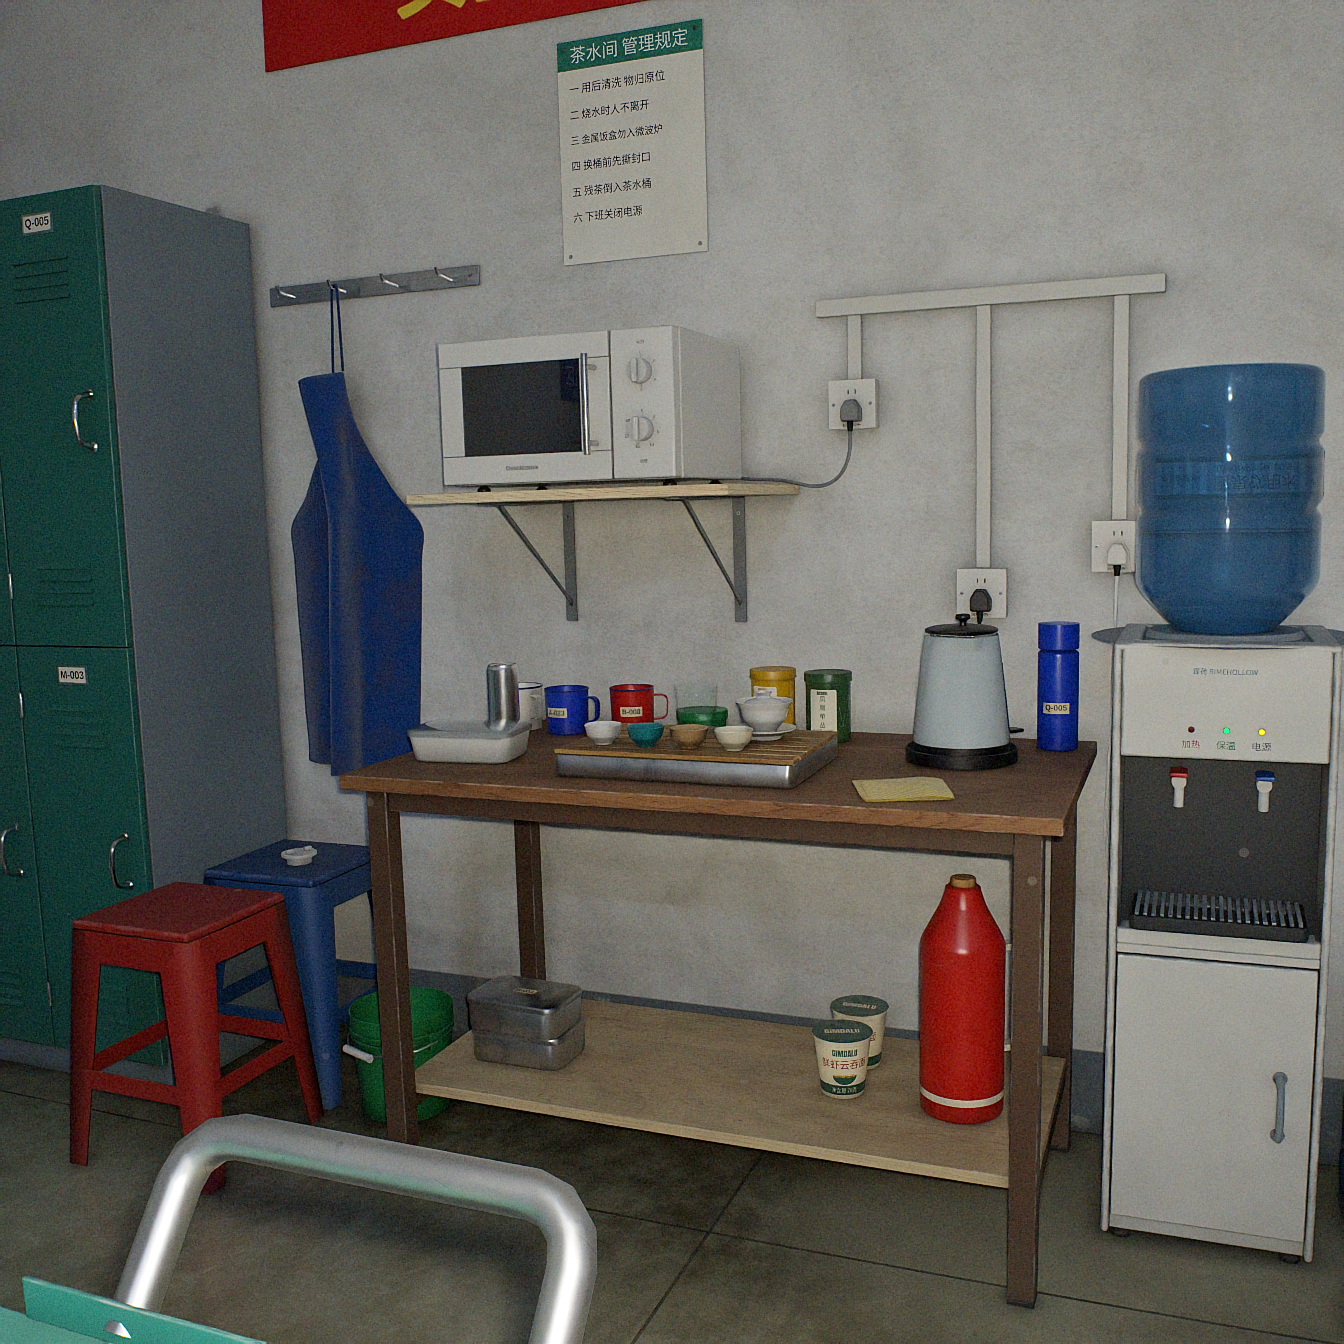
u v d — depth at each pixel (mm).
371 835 2221
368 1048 2522
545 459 2244
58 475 2555
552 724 2526
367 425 2800
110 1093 2701
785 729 2177
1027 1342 1820
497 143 2602
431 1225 2172
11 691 2679
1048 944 2404
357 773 2202
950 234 2303
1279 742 1881
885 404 2386
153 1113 2606
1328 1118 2260
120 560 2525
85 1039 2372
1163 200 2168
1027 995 1839
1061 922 2305
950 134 2281
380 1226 2172
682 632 2593
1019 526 2326
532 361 2230
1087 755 2183
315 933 2595
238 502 2830
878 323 2371
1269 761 1891
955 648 2094
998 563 2348
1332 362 2106
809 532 2470
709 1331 1870
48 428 2549
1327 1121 2261
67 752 2642
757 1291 1964
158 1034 2593
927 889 2476
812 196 2385
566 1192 533
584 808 2071
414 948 2933
